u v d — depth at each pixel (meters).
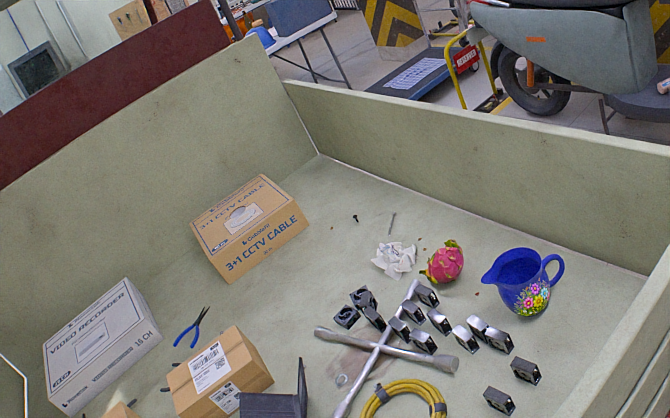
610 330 0.829
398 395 0.836
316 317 1.073
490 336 0.847
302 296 1.149
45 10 4.541
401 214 1.330
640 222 0.826
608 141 0.782
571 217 0.956
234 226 1.331
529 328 0.889
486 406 0.771
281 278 1.233
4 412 0.866
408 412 0.799
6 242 1.065
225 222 1.367
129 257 1.350
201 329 1.133
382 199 1.422
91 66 1.236
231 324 1.123
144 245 1.384
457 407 0.784
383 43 4.348
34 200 1.122
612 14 1.940
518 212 1.080
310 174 1.694
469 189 1.171
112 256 1.309
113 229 1.306
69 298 1.212
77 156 1.207
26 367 1.105
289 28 3.224
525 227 1.096
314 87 1.487
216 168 1.539
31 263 1.122
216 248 1.257
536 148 0.910
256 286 1.232
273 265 1.293
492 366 0.839
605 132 2.328
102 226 1.280
